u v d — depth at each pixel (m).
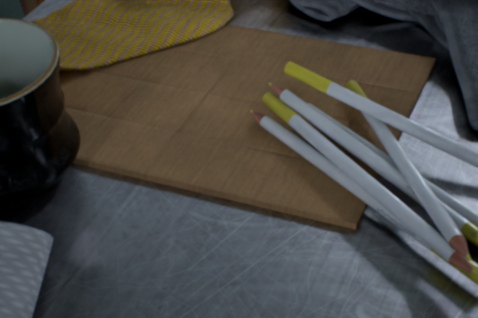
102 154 0.500
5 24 0.478
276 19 0.625
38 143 0.455
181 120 0.523
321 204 0.458
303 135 0.489
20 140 0.446
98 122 0.525
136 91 0.550
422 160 0.491
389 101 0.531
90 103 0.541
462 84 0.535
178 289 0.420
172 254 0.439
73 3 0.632
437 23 0.594
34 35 0.474
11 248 0.415
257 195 0.466
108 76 0.565
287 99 0.506
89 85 0.558
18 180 0.459
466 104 0.516
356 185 0.458
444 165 0.487
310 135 0.484
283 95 0.508
